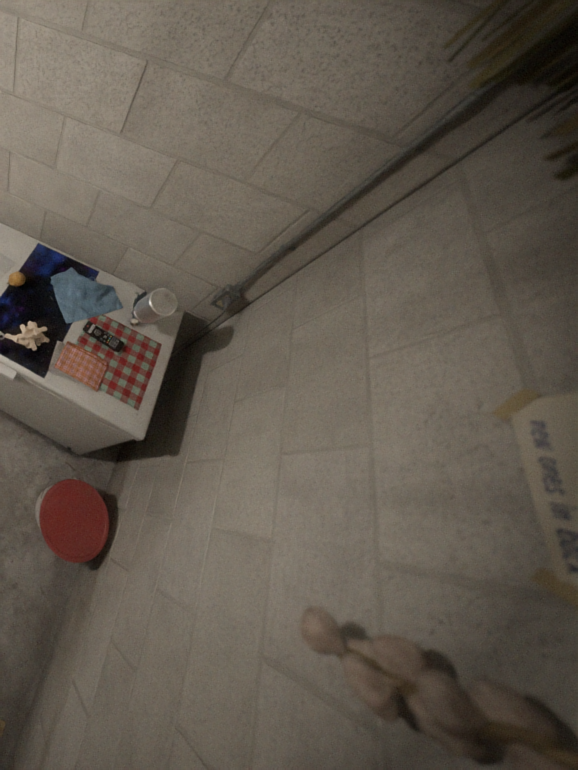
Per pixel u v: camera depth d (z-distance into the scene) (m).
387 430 0.555
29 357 1.136
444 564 0.413
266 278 1.121
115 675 0.907
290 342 0.909
